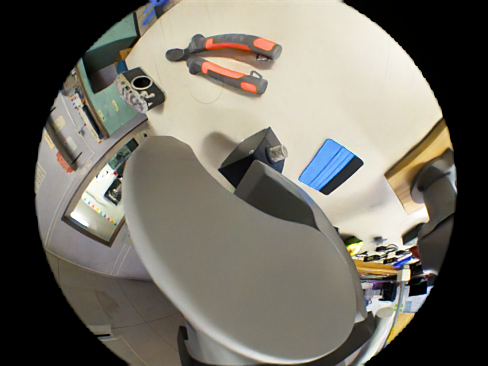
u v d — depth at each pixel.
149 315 0.828
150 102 0.143
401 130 0.055
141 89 0.120
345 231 0.273
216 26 0.054
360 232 0.242
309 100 0.106
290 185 0.072
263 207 0.088
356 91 0.067
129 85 0.102
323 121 0.118
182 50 0.079
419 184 0.052
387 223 0.163
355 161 0.127
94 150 0.690
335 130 0.118
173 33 0.057
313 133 0.137
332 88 0.081
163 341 0.485
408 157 0.062
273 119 0.148
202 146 0.255
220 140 0.220
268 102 0.131
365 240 0.258
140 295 1.137
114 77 0.485
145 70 0.115
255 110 0.147
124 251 1.296
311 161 0.170
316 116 0.118
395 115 0.051
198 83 0.134
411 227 0.112
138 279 1.498
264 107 0.139
